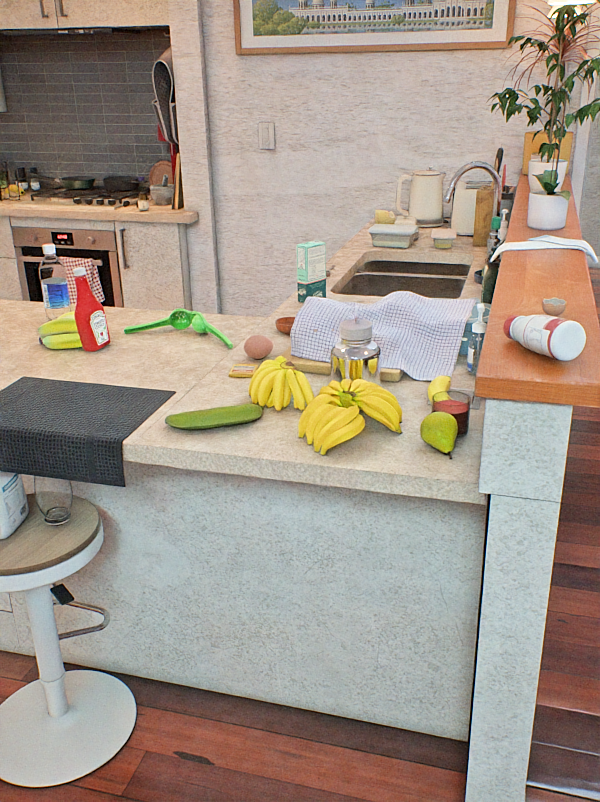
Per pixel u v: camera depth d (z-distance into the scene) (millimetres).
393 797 1839
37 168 4613
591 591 2527
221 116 3748
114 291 4111
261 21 3522
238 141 3773
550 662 2236
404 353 1854
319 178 3736
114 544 2043
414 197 3398
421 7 3329
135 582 2075
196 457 1500
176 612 2077
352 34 3441
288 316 2271
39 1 3833
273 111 3674
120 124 4374
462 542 1760
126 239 3985
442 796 1839
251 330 2159
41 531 1801
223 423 1556
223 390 1767
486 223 3018
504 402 1256
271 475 1469
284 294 4014
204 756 1956
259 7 3501
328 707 2062
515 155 3466
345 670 1997
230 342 2020
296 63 3564
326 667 2010
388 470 1409
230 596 2005
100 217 3949
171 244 3928
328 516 1830
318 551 1877
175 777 1901
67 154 4528
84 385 1801
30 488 2046
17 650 2303
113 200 3997
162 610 2088
